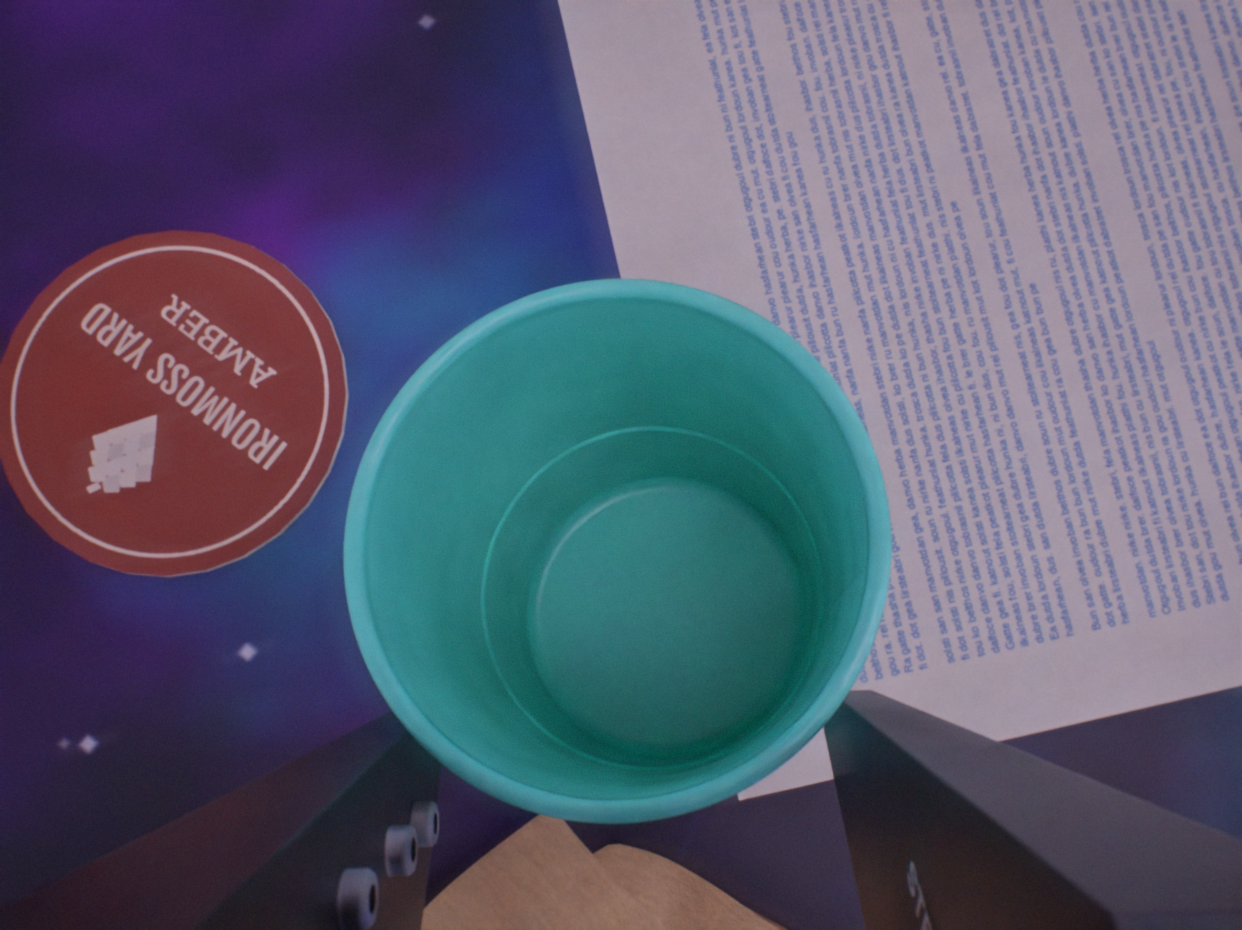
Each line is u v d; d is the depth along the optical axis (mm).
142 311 300
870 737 135
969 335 303
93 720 287
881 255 306
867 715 140
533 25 315
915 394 300
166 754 286
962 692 289
